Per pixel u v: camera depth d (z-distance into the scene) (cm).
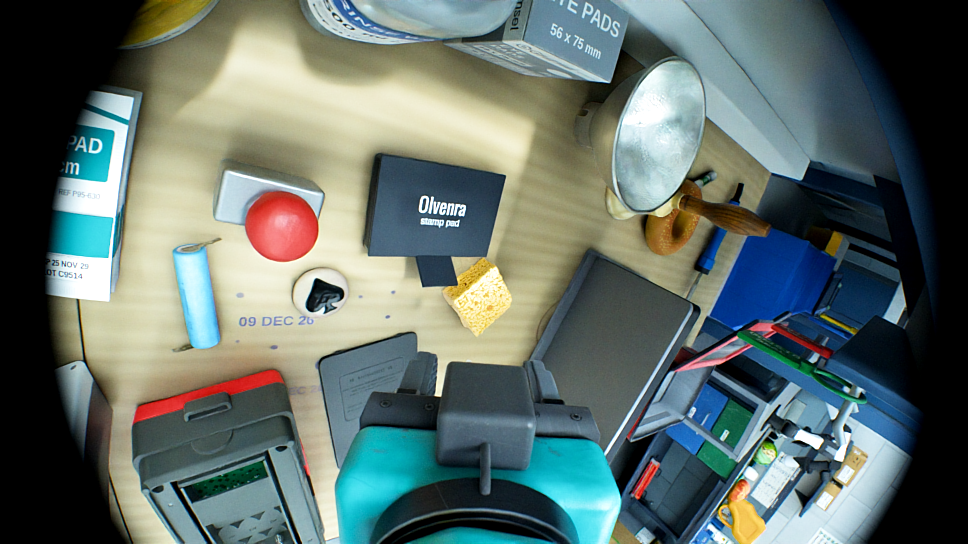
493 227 33.3
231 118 20.7
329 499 38.1
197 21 16.9
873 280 245.2
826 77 31.4
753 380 289.3
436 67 26.4
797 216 104.7
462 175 29.4
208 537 25.4
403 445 13.4
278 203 17.2
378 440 13.5
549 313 46.4
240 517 26.4
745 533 258.2
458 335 39.0
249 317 26.2
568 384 41.7
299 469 25.2
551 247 41.5
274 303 26.8
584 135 35.6
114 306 20.7
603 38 22.6
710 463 266.4
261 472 26.1
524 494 11.2
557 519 11.1
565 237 42.1
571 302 47.0
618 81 36.9
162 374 24.0
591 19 21.5
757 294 83.6
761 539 279.9
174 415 23.2
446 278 30.8
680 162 35.9
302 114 22.9
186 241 21.9
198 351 24.9
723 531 303.9
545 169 36.3
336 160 25.3
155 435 21.6
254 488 24.2
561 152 36.6
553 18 20.1
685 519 330.3
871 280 246.2
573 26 21.1
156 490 20.1
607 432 33.9
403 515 10.8
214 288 24.0
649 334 33.9
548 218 39.4
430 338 36.9
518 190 35.5
